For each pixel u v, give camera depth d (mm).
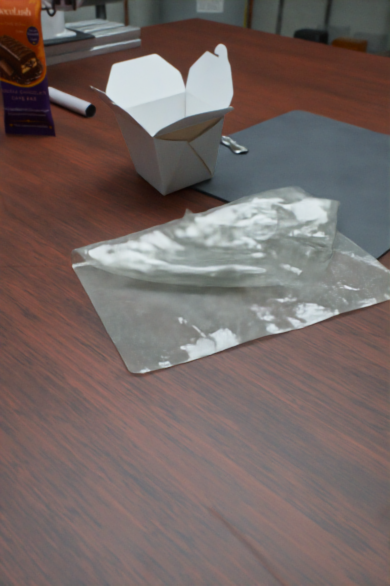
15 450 379
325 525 342
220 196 688
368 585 313
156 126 725
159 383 434
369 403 424
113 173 742
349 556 326
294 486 363
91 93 1016
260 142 838
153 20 3100
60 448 381
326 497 357
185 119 599
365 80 1146
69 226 625
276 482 365
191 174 698
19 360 449
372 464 379
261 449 386
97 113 930
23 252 578
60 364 447
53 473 365
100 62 1190
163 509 347
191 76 712
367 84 1123
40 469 367
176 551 325
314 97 1041
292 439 394
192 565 319
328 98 1039
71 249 586
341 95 1057
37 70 775
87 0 1981
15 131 838
